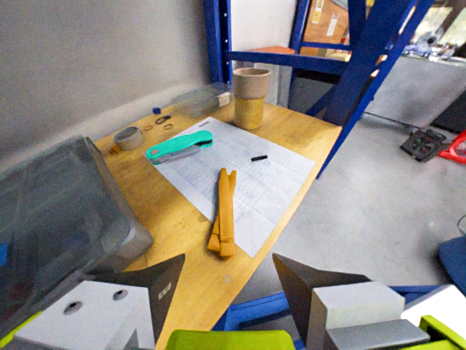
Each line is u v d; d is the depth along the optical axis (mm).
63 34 228
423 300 161
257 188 215
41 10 191
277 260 104
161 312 70
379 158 1441
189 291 135
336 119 321
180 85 483
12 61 197
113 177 249
